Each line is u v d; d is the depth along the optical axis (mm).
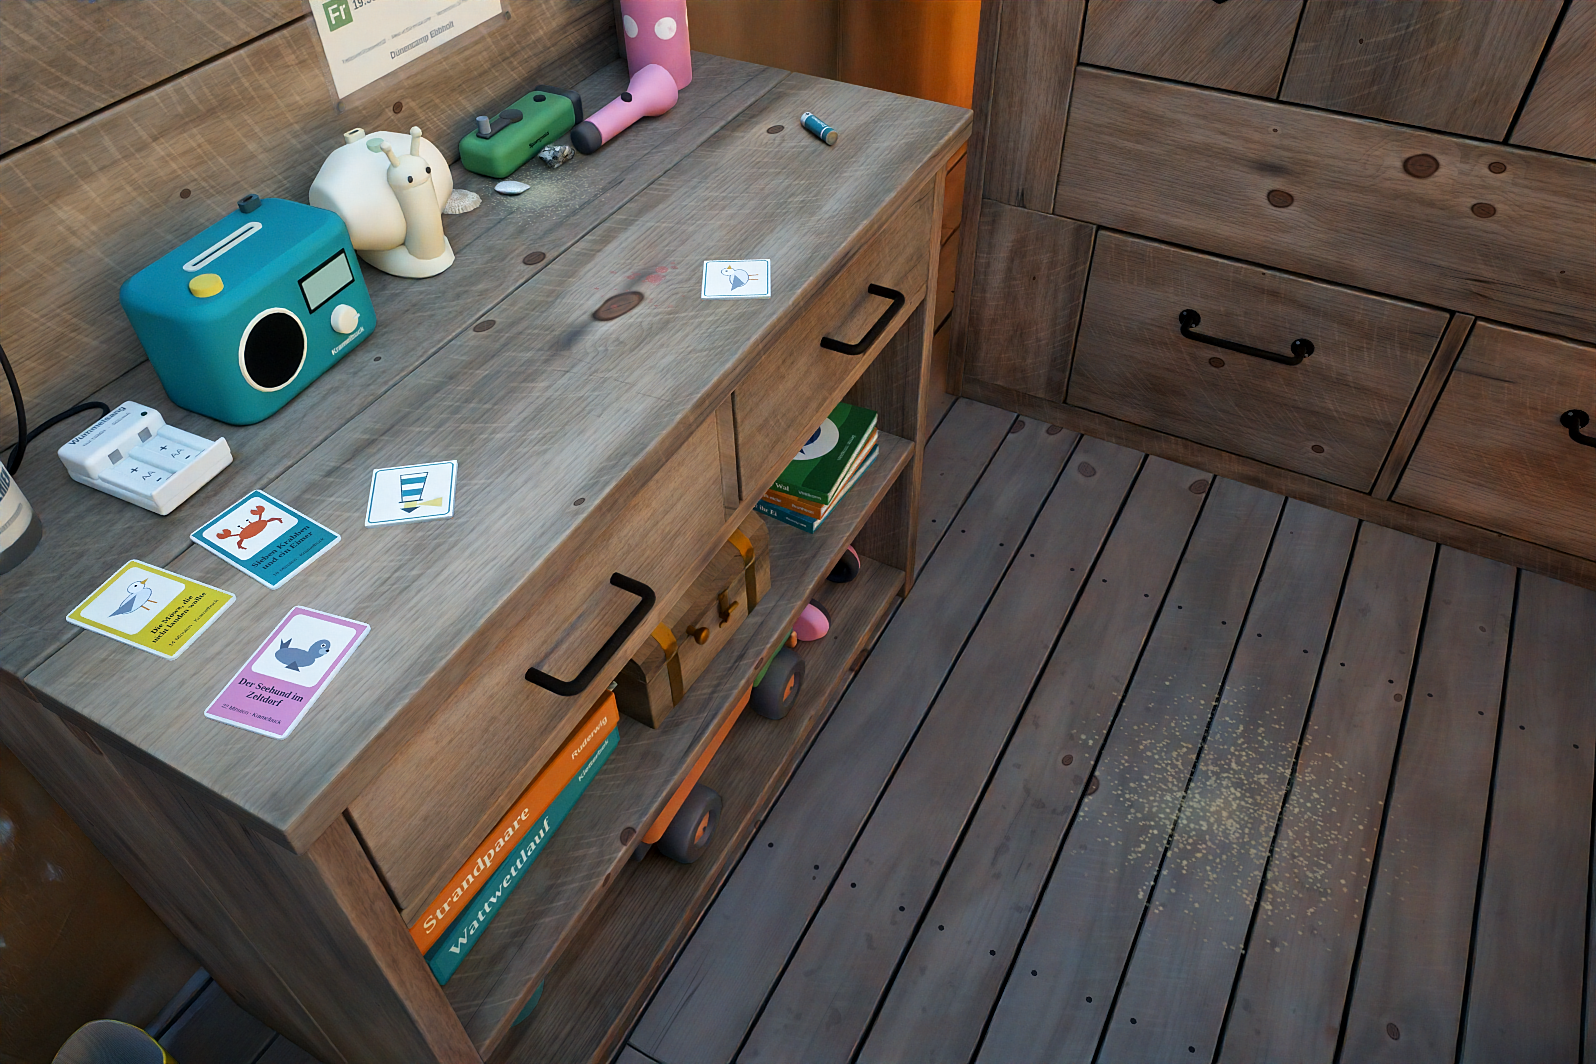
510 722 775
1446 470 1616
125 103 786
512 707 771
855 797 1407
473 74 1066
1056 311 1761
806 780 1425
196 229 863
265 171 900
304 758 606
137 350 853
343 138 957
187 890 906
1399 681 1521
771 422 1002
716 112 1152
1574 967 1241
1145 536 1721
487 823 796
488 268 949
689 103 1168
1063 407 1876
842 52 1898
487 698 740
